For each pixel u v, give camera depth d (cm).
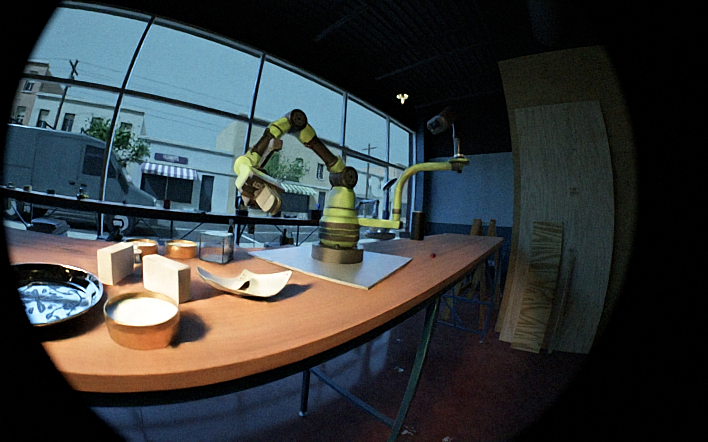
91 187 389.0
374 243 125.8
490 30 203.0
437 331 195.9
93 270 30.2
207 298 34.5
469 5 223.2
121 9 162.2
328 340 27.9
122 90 182.7
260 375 21.9
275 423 83.5
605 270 91.6
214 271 49.8
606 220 100.1
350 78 415.4
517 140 186.5
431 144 573.5
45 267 19.9
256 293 39.9
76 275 23.7
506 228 400.7
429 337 55.5
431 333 56.1
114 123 180.5
